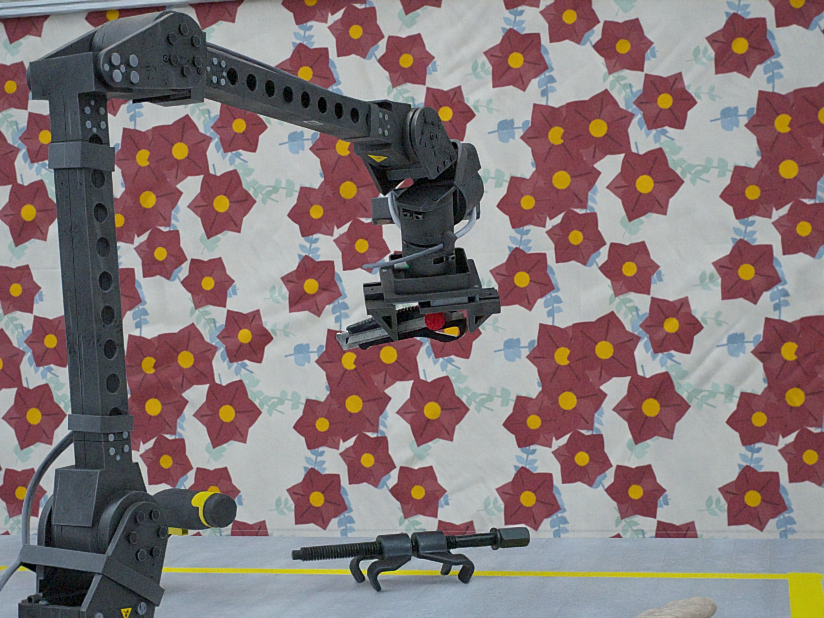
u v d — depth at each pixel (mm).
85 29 2447
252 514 2387
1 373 2482
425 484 2326
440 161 1632
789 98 2205
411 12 2329
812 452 2200
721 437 2228
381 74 2339
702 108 2233
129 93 1238
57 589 1249
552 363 2282
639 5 2252
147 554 1230
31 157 2469
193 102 1338
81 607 1176
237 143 2391
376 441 2343
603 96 2264
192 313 2408
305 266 2367
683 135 2239
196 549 2263
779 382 2209
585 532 2272
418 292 1677
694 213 2236
